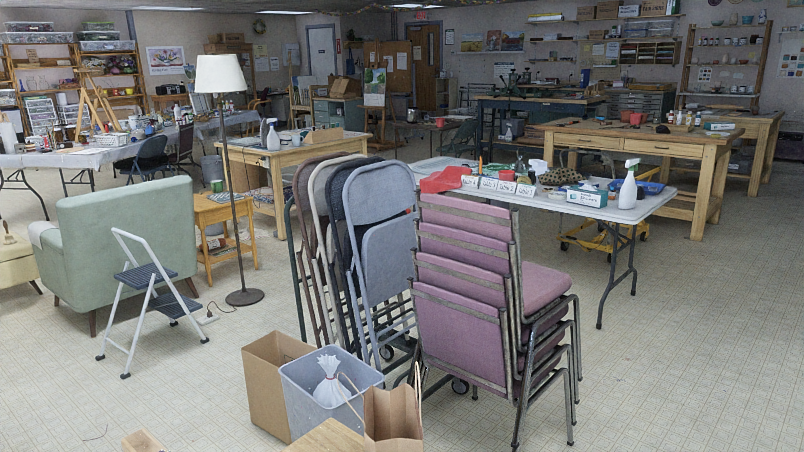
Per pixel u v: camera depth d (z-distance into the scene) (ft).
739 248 13.953
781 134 23.161
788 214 16.512
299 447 5.170
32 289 12.670
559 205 9.793
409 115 20.928
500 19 32.784
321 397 6.656
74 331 10.682
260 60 36.847
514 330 5.615
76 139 18.507
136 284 9.115
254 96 35.453
